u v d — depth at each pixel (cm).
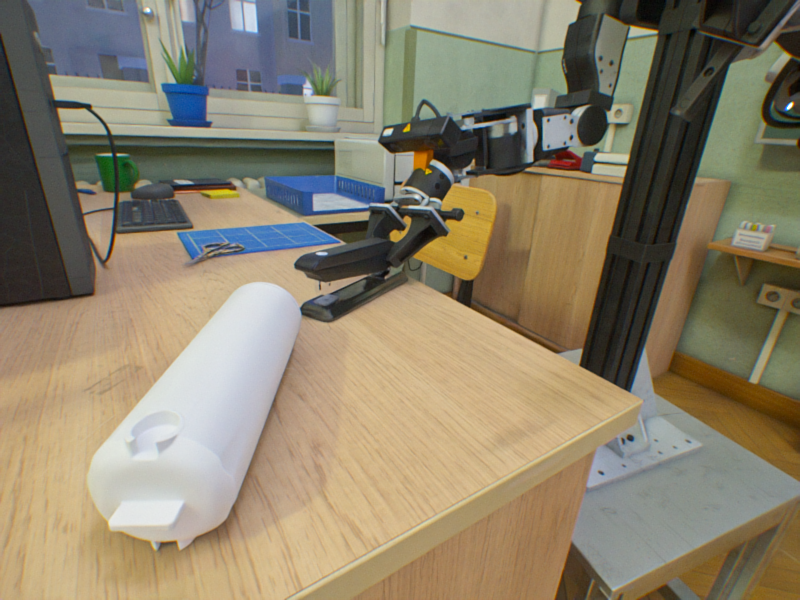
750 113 146.0
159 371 33.3
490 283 210.8
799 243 141.1
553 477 30.9
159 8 140.6
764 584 95.2
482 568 29.5
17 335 37.7
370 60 186.7
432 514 21.9
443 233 51.5
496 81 204.2
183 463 17.4
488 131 59.2
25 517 20.7
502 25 195.1
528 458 26.0
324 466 24.7
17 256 41.7
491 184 198.8
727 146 153.1
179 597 17.5
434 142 50.0
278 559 19.3
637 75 174.6
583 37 59.5
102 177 110.9
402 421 28.8
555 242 172.3
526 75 213.2
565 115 58.9
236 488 19.0
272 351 27.4
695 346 173.7
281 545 19.9
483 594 31.1
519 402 31.4
